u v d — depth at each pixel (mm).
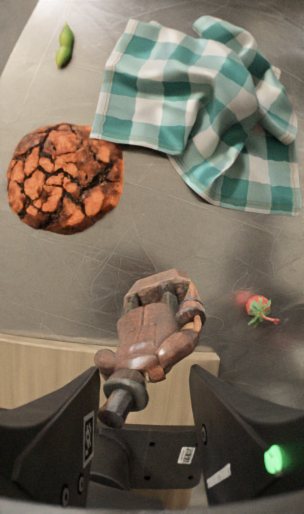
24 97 256
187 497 279
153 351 128
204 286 279
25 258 268
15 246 267
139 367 124
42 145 247
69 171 246
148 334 139
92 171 248
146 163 268
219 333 283
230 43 246
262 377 290
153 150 268
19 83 255
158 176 270
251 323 284
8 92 255
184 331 135
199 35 252
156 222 272
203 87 246
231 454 75
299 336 289
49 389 261
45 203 249
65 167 246
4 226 265
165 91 257
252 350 287
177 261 276
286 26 264
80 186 249
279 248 281
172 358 125
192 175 268
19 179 246
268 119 247
